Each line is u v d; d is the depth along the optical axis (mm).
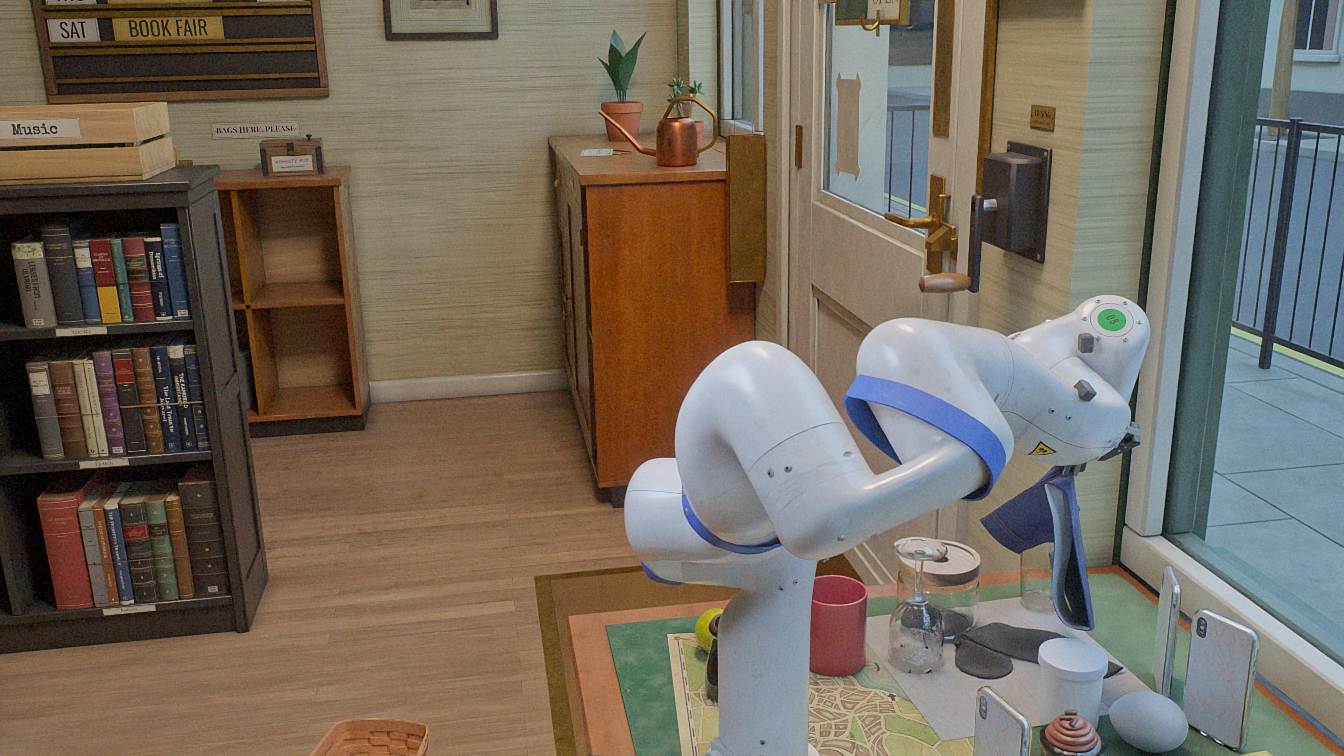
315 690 2550
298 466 3875
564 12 4255
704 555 1040
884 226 2313
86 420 2616
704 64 4148
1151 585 1616
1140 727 1232
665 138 3305
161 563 2728
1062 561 1344
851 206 2509
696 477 921
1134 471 1641
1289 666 1341
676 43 4355
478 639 2750
